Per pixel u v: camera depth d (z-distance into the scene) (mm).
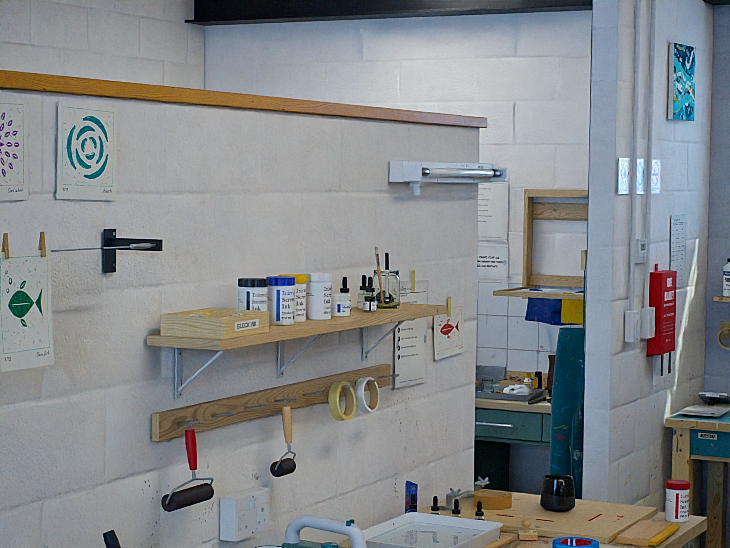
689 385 6694
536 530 4284
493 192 7334
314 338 4029
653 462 6287
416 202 4527
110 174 3241
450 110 7423
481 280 7393
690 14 6497
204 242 3571
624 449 5966
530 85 7232
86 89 3146
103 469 3270
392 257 4404
